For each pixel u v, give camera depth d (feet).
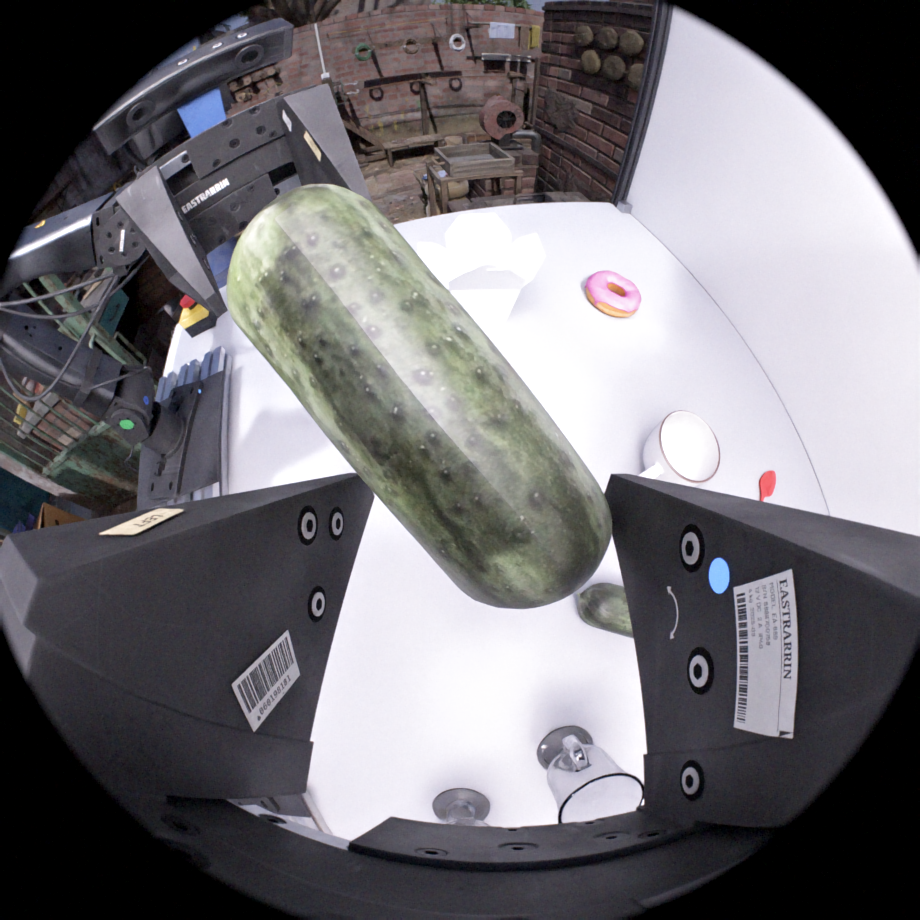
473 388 0.219
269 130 0.340
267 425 1.473
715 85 0.706
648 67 0.960
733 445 1.398
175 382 1.502
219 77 0.206
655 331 1.664
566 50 2.585
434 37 4.775
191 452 1.262
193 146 0.264
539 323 1.667
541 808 0.823
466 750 0.956
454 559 0.257
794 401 1.397
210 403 1.358
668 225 1.884
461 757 0.943
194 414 1.332
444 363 0.215
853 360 0.879
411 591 1.201
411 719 1.009
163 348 4.515
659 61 0.861
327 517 0.240
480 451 0.220
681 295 1.800
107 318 2.791
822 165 0.487
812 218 0.768
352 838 0.734
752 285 1.427
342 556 0.262
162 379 1.467
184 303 1.538
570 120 3.814
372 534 1.283
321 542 0.228
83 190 2.173
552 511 0.229
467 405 0.218
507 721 1.002
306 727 0.166
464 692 1.053
